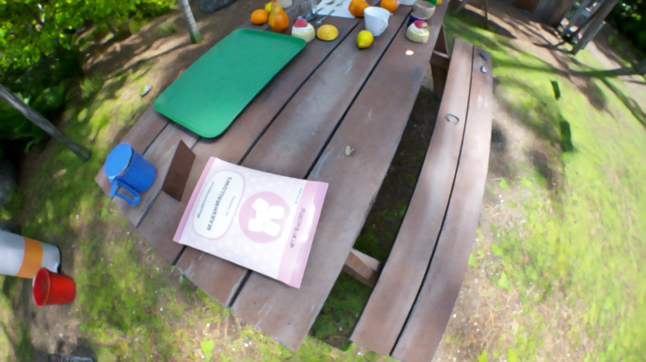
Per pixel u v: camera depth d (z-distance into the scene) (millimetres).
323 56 629
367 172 455
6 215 1112
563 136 1387
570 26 2322
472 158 825
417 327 577
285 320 339
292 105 541
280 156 478
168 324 926
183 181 446
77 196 1279
